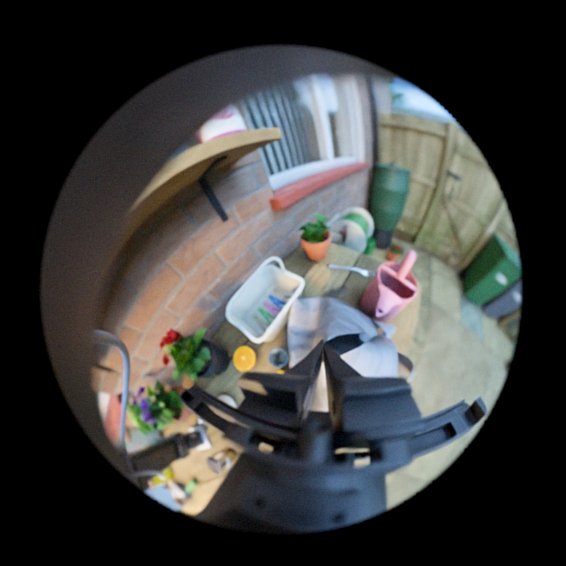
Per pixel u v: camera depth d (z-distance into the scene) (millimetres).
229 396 283
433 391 404
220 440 196
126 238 108
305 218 523
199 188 197
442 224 692
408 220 1123
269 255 477
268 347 346
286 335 352
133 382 193
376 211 1107
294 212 459
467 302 529
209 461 96
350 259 432
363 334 265
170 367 320
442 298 774
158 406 144
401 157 595
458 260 683
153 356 257
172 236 207
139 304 193
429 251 1132
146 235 160
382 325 218
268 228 407
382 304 183
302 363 71
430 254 1128
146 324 220
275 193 381
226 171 213
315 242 396
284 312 297
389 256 1245
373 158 843
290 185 412
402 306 190
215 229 280
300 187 357
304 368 65
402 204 825
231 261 365
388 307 177
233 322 281
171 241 210
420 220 982
